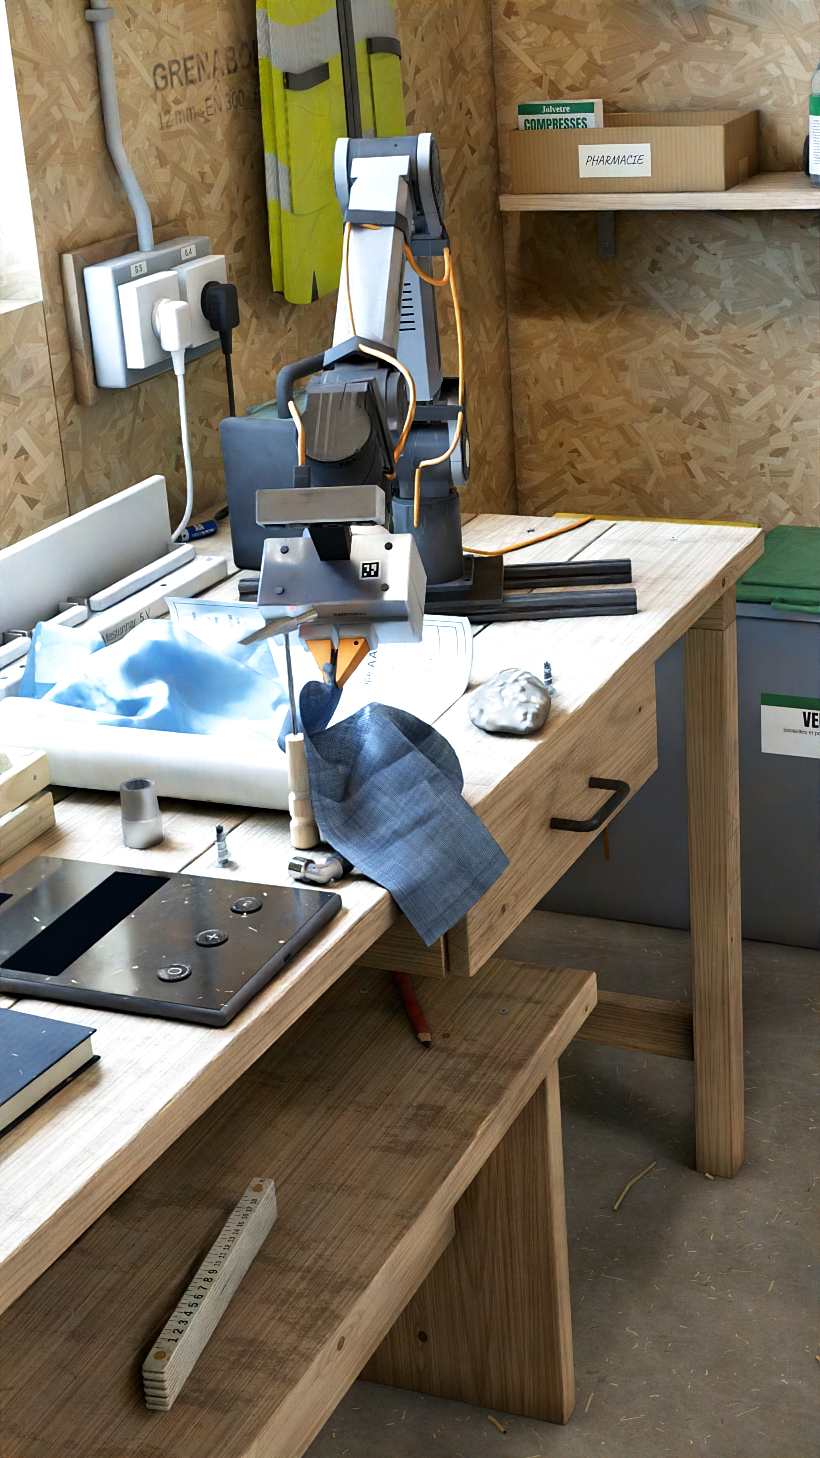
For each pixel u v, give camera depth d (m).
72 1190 1.164
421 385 1.960
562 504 3.286
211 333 2.310
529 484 3.298
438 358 1.961
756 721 2.868
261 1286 1.589
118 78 2.237
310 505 1.534
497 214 3.148
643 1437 2.056
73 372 2.212
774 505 3.140
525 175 2.912
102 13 2.166
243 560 2.221
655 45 2.974
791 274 3.007
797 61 2.900
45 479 2.188
